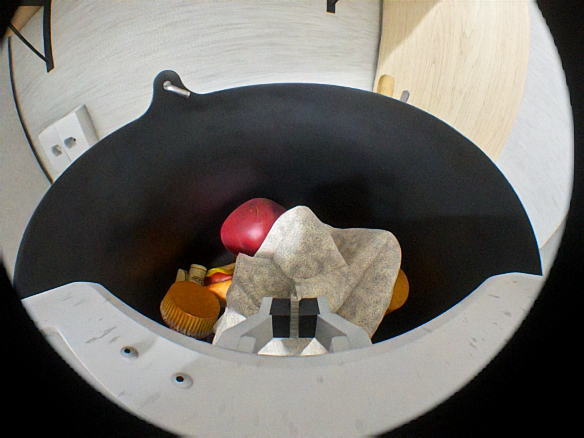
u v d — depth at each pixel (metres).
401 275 0.122
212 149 0.180
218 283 0.151
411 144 0.134
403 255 0.138
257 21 0.241
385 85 0.254
